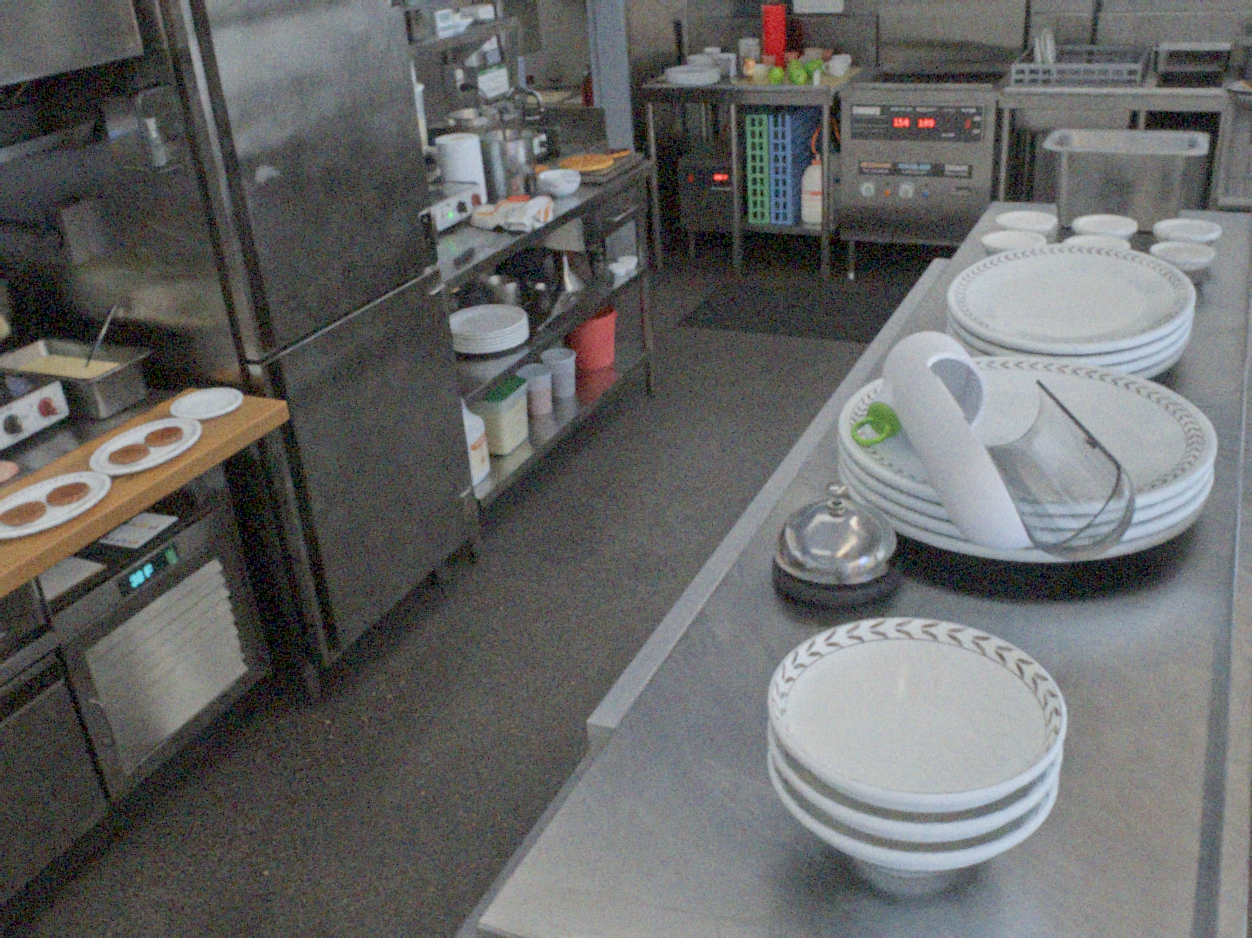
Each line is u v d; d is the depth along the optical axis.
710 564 0.839
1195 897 0.547
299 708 3.048
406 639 3.290
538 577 3.530
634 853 0.595
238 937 2.396
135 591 2.508
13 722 2.264
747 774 0.641
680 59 6.178
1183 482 0.775
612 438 4.338
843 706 0.598
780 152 5.618
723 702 0.696
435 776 2.785
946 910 0.551
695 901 0.566
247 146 2.446
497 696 3.037
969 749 0.572
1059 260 1.202
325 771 2.826
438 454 3.225
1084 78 4.971
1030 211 1.539
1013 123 5.184
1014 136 5.631
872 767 0.566
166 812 2.736
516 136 4.013
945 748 0.574
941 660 0.605
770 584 0.804
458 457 3.316
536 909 0.568
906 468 0.829
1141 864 0.567
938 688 0.602
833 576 0.765
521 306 3.982
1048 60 5.062
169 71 2.318
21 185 2.623
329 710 3.032
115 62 2.323
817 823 0.535
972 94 5.104
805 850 0.590
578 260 4.503
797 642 0.743
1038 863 0.572
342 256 2.760
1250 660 0.649
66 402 2.508
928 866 0.523
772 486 0.935
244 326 2.532
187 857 2.604
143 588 2.521
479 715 2.974
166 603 2.594
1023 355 1.004
